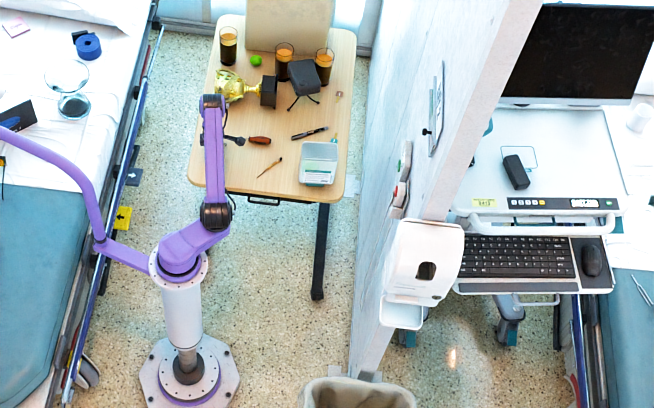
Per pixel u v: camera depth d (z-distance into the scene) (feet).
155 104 12.579
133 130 10.182
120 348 10.535
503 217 8.213
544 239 8.408
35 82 9.889
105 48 10.260
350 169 12.297
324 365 10.674
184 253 7.343
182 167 12.037
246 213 11.737
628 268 9.324
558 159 8.299
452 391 10.654
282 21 9.431
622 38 7.496
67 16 10.287
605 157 8.369
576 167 8.269
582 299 10.215
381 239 8.977
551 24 7.343
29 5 10.224
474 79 5.132
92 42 10.079
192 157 9.004
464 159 5.736
